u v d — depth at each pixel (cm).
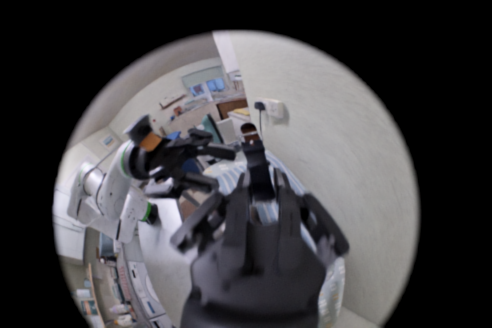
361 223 18.1
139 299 40.6
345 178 20.5
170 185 10.3
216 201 8.5
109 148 58.1
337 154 18.7
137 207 41.0
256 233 6.3
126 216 34.6
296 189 40.0
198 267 5.5
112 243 51.2
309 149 30.6
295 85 9.6
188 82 77.5
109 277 35.1
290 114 24.4
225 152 12.1
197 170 163.3
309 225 7.8
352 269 24.1
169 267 44.6
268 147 59.1
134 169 11.5
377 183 7.0
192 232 7.4
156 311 47.6
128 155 8.9
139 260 71.8
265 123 42.8
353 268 23.4
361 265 17.5
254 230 6.4
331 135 16.0
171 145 11.2
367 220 14.6
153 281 43.5
